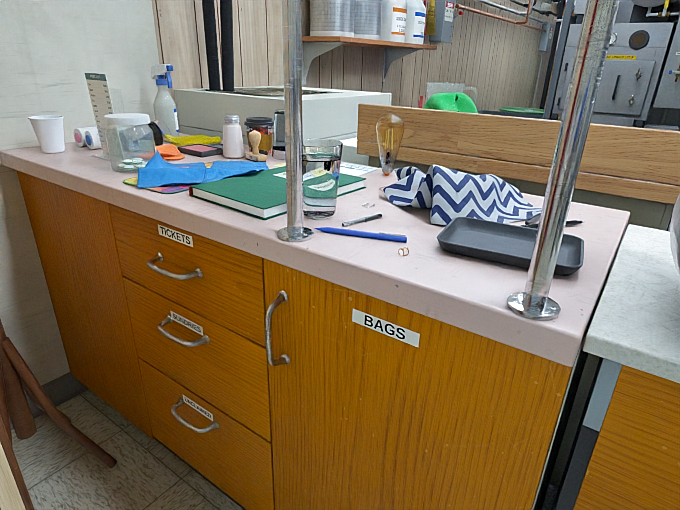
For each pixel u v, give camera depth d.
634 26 2.625
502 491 0.604
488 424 0.583
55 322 1.450
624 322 0.474
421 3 2.369
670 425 0.451
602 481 0.513
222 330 0.887
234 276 0.807
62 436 1.400
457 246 0.613
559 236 0.450
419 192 0.774
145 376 1.175
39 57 1.230
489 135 1.057
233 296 0.828
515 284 0.549
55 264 1.299
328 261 0.616
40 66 1.238
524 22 4.107
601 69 0.390
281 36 1.927
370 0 2.013
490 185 0.794
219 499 1.215
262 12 1.812
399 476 0.716
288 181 0.636
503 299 0.513
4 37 1.157
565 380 0.503
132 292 1.066
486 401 0.574
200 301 0.901
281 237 0.660
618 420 0.480
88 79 1.094
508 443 0.574
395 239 0.665
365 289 0.592
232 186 0.852
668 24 2.535
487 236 0.689
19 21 1.174
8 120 1.209
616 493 0.508
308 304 0.715
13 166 1.169
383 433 0.706
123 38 1.398
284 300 0.739
